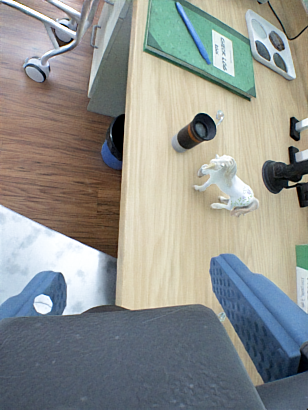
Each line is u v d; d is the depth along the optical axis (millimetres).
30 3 1057
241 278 74
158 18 383
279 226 463
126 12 593
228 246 391
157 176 350
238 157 438
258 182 453
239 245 403
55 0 833
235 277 76
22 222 316
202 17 439
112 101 1034
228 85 451
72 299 329
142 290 311
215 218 388
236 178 323
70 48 894
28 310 66
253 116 482
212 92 435
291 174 429
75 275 337
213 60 428
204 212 379
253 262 413
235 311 73
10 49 985
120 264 315
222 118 400
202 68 409
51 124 1026
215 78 436
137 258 315
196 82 421
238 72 457
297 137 531
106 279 356
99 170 1095
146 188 338
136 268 312
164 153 362
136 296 306
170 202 353
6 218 308
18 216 315
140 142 346
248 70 475
